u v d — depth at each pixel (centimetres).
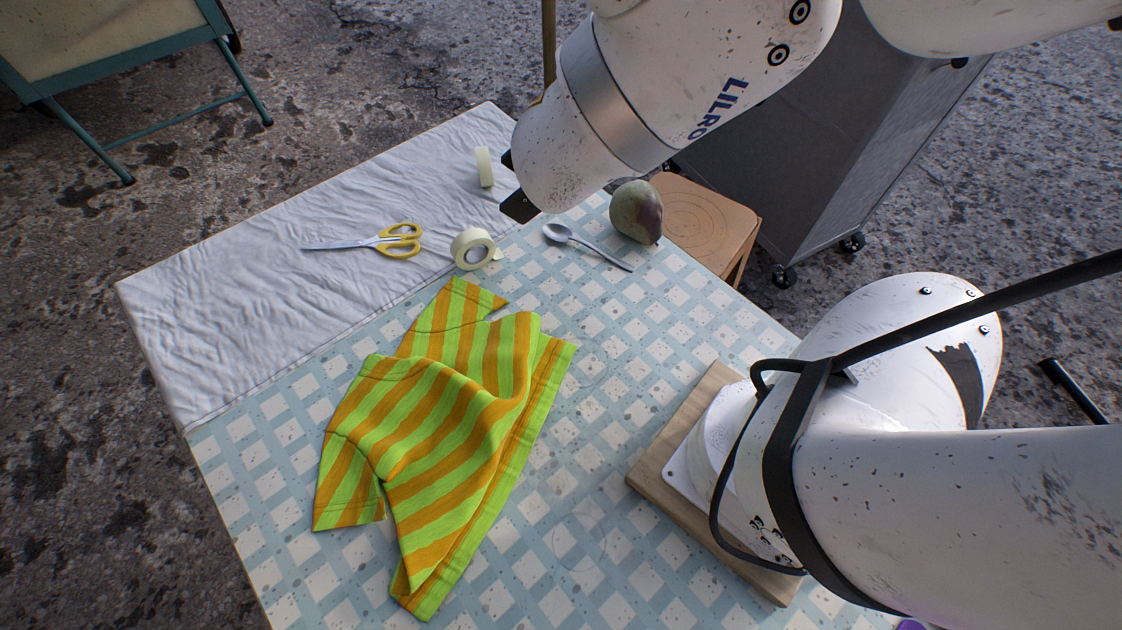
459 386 47.8
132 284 59.2
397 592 40.9
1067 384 127.1
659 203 58.7
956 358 20.3
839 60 101.6
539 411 50.1
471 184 69.2
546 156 23.7
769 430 20.1
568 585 42.0
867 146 104.3
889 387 19.5
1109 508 9.4
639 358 54.0
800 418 18.5
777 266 147.7
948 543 12.4
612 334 55.7
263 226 64.8
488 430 45.3
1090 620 10.2
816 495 16.3
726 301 58.2
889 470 13.8
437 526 42.7
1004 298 14.9
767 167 131.5
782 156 125.4
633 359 54.0
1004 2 12.2
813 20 17.5
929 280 22.9
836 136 109.4
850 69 100.4
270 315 57.1
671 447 46.8
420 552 41.5
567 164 23.3
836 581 17.0
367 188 68.9
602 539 44.0
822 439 16.9
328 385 52.4
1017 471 10.9
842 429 17.1
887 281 24.2
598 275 60.4
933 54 15.1
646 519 44.9
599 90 20.5
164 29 149.7
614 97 20.4
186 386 52.0
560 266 61.2
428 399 49.8
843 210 128.8
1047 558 10.4
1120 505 9.2
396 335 55.8
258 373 53.1
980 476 11.6
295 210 66.4
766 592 40.3
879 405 19.1
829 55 103.1
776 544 20.1
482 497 44.3
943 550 12.5
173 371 53.0
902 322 21.5
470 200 67.5
